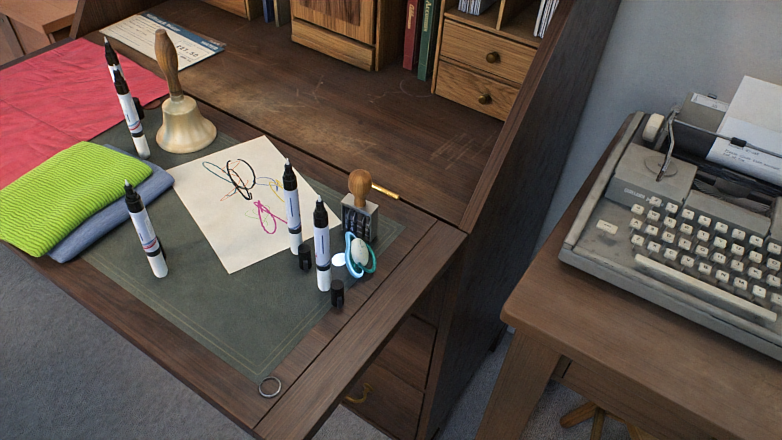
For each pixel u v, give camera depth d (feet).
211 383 1.734
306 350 1.830
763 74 2.655
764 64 2.629
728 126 2.274
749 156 2.269
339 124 2.716
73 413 4.165
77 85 2.835
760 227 2.115
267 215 2.253
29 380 4.333
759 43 2.591
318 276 1.942
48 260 2.047
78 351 4.530
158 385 4.355
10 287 4.943
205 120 2.583
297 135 2.638
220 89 2.883
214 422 4.167
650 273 2.109
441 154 2.587
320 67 3.084
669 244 2.222
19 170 2.370
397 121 2.756
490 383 4.501
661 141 2.399
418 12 2.885
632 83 3.034
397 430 3.761
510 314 2.071
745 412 1.831
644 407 2.130
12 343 4.553
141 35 3.216
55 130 2.571
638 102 3.076
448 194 2.394
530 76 2.114
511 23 2.577
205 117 2.706
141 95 2.792
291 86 2.935
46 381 4.334
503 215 2.620
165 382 4.375
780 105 2.365
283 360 1.801
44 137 2.532
